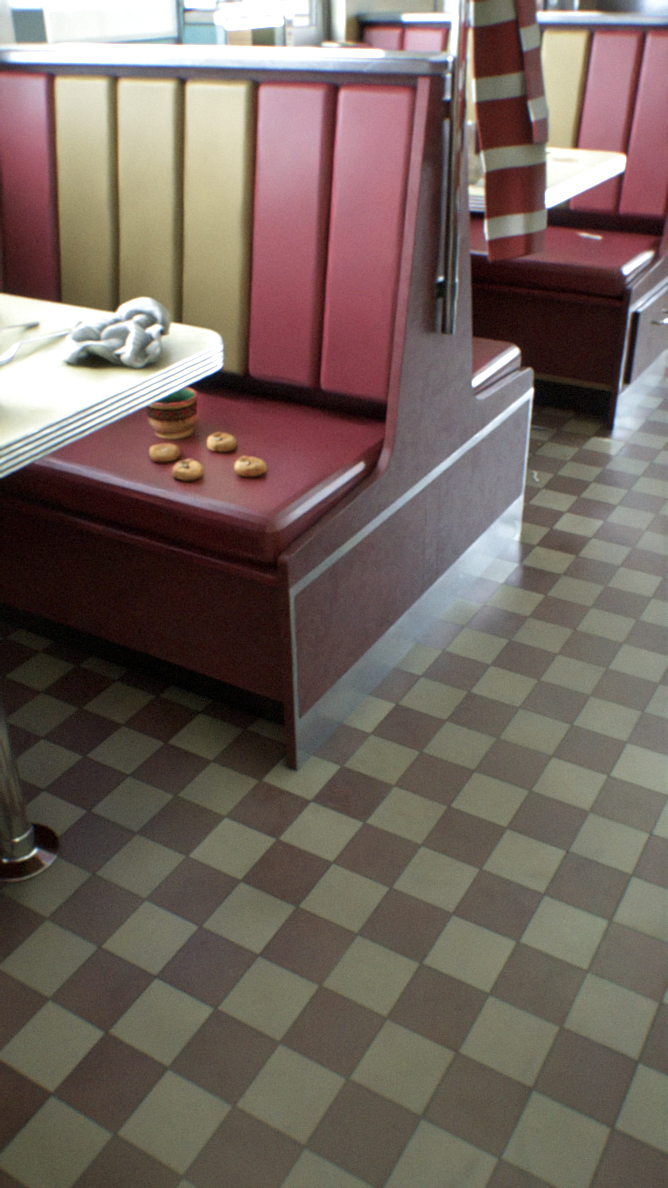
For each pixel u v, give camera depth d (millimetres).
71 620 1957
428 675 1985
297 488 1635
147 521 1665
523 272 2935
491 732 1834
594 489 2675
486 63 1495
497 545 2361
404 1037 1312
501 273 2970
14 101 1969
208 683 1911
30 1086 1261
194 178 1819
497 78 1507
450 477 2014
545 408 3169
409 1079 1262
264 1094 1248
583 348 2986
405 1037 1312
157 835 1628
